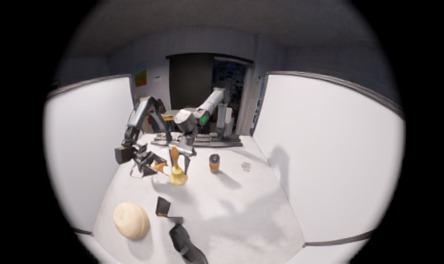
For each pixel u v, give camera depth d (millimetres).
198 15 438
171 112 1456
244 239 145
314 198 142
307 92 254
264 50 1088
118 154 121
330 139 149
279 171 456
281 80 428
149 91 1284
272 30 614
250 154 670
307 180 227
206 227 198
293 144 374
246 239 144
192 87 1473
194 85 1459
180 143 272
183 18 431
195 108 1643
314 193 156
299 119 333
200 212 265
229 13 427
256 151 707
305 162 271
